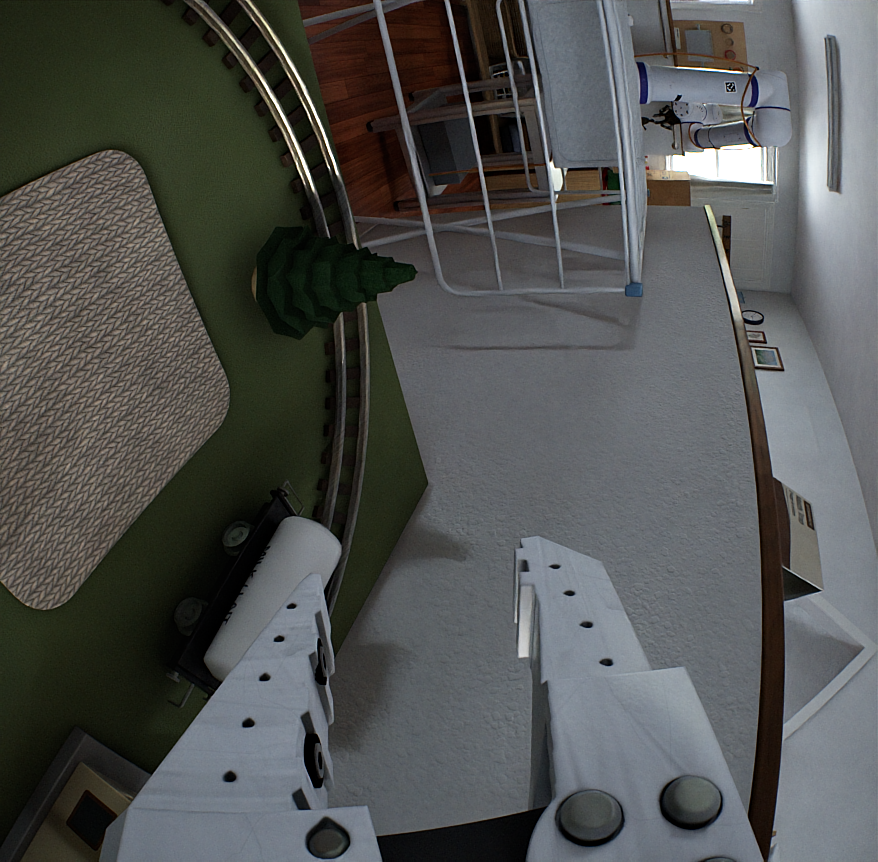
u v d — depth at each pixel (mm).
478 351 862
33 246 181
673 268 1000
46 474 201
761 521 485
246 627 261
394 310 1057
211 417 300
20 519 188
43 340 194
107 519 234
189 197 265
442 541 561
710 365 717
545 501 578
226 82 269
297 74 313
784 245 4500
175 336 269
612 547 510
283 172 335
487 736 384
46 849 153
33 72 156
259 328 336
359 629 490
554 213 663
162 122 235
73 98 181
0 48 135
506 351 846
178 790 51
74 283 205
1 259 167
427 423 733
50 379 200
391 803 349
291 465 379
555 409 704
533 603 94
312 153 360
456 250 1286
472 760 370
